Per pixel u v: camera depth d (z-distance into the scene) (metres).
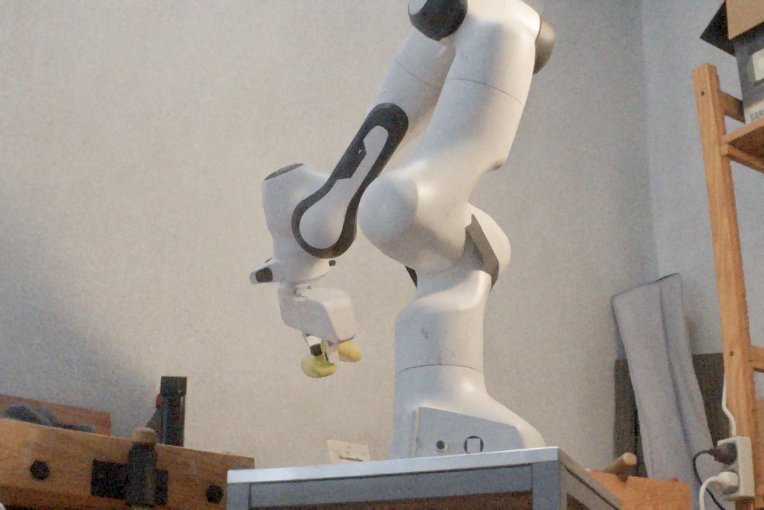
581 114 3.077
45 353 2.037
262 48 2.525
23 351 2.013
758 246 2.815
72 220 2.147
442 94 1.524
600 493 1.368
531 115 2.962
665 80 3.209
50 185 2.141
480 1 1.565
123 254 2.191
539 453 1.181
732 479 2.026
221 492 1.498
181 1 2.440
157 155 2.296
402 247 1.435
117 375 2.112
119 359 2.123
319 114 2.562
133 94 2.306
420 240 1.432
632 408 2.784
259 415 2.256
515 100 1.505
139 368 2.141
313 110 2.556
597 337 2.861
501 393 2.627
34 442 1.382
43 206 2.120
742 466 2.040
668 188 3.119
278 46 2.552
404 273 2.570
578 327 2.830
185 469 1.489
